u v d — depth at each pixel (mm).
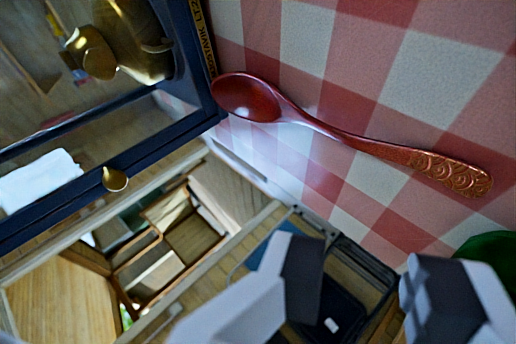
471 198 122
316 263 57
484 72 90
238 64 190
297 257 59
